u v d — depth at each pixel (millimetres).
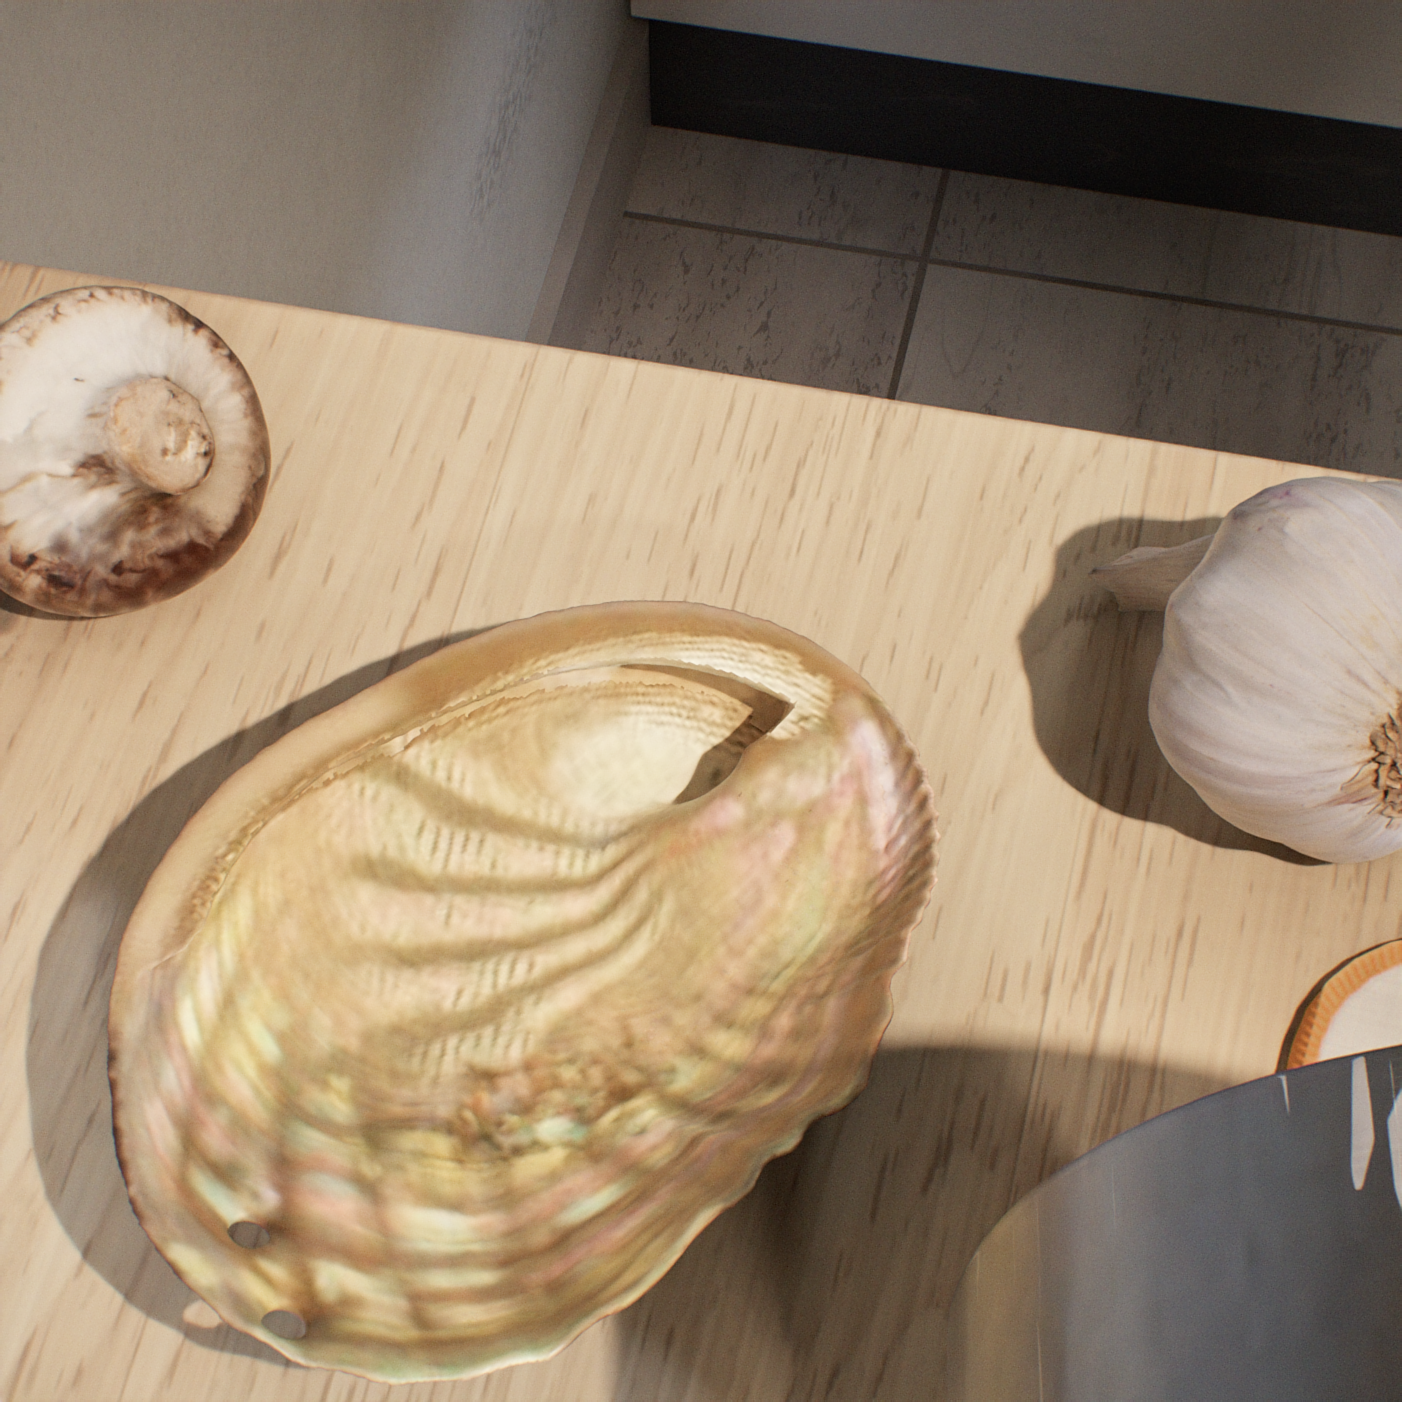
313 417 608
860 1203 527
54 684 579
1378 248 1839
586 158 1784
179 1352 515
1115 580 575
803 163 1874
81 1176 531
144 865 560
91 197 1072
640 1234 500
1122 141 1831
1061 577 589
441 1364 480
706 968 542
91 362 574
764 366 1800
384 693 541
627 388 611
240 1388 512
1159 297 1823
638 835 549
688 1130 518
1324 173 1820
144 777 569
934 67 1819
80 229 1067
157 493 568
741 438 605
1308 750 522
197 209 1177
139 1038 509
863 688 545
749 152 1879
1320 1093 391
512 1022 539
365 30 1344
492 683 544
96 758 571
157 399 567
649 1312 518
